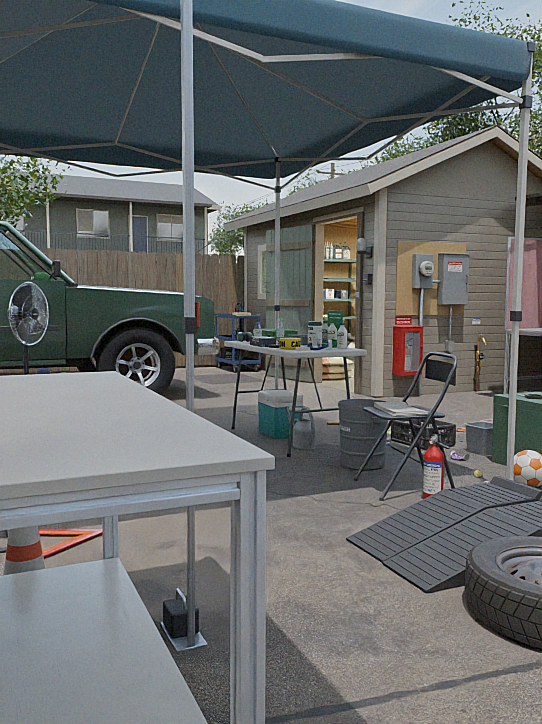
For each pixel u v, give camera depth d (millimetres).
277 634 2175
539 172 8053
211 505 3513
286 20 2794
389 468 4297
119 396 1645
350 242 11303
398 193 7246
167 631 2179
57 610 1842
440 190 7481
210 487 1011
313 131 5271
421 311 7436
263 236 9951
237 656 1056
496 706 1808
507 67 3306
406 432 4985
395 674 1952
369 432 4200
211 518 3307
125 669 1552
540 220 8141
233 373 9682
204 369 10209
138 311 6734
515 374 3517
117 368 6741
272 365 9236
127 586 1992
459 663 2014
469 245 7717
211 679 1921
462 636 2173
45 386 1825
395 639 2149
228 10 2688
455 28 3169
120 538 3031
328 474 4141
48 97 4859
